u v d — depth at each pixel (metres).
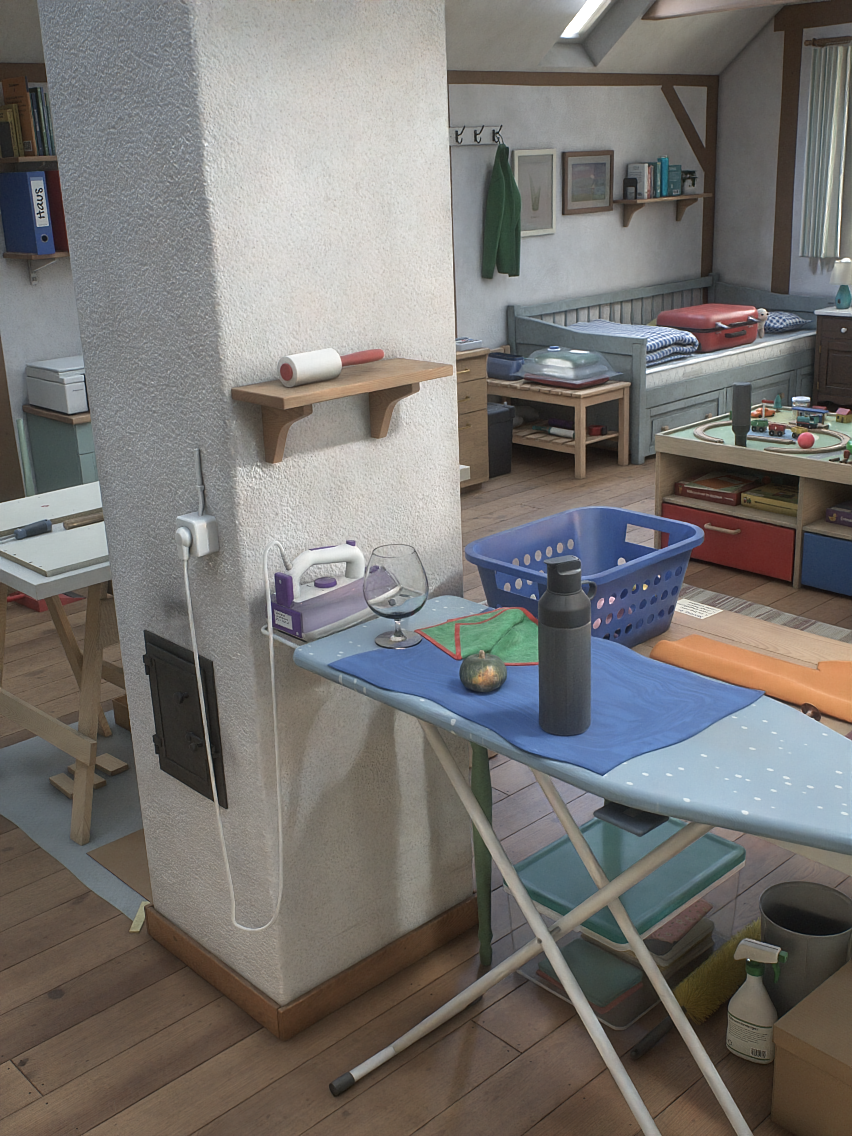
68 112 2.213
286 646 2.272
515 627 2.067
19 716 3.379
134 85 2.036
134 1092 2.352
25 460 5.072
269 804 2.325
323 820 2.431
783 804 1.519
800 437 4.819
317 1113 2.282
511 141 7.000
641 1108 1.853
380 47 2.132
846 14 7.443
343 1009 2.557
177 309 2.109
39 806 3.420
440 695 1.861
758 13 7.648
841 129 7.558
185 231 2.032
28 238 4.952
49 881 3.063
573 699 1.695
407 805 2.590
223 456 2.117
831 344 7.655
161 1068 2.412
